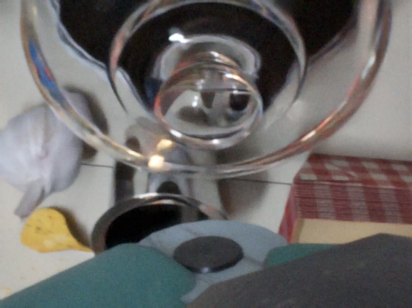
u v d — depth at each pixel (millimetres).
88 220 517
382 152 474
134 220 476
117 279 66
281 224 445
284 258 70
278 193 499
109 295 64
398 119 454
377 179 439
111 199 430
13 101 442
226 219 411
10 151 416
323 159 464
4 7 396
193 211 486
